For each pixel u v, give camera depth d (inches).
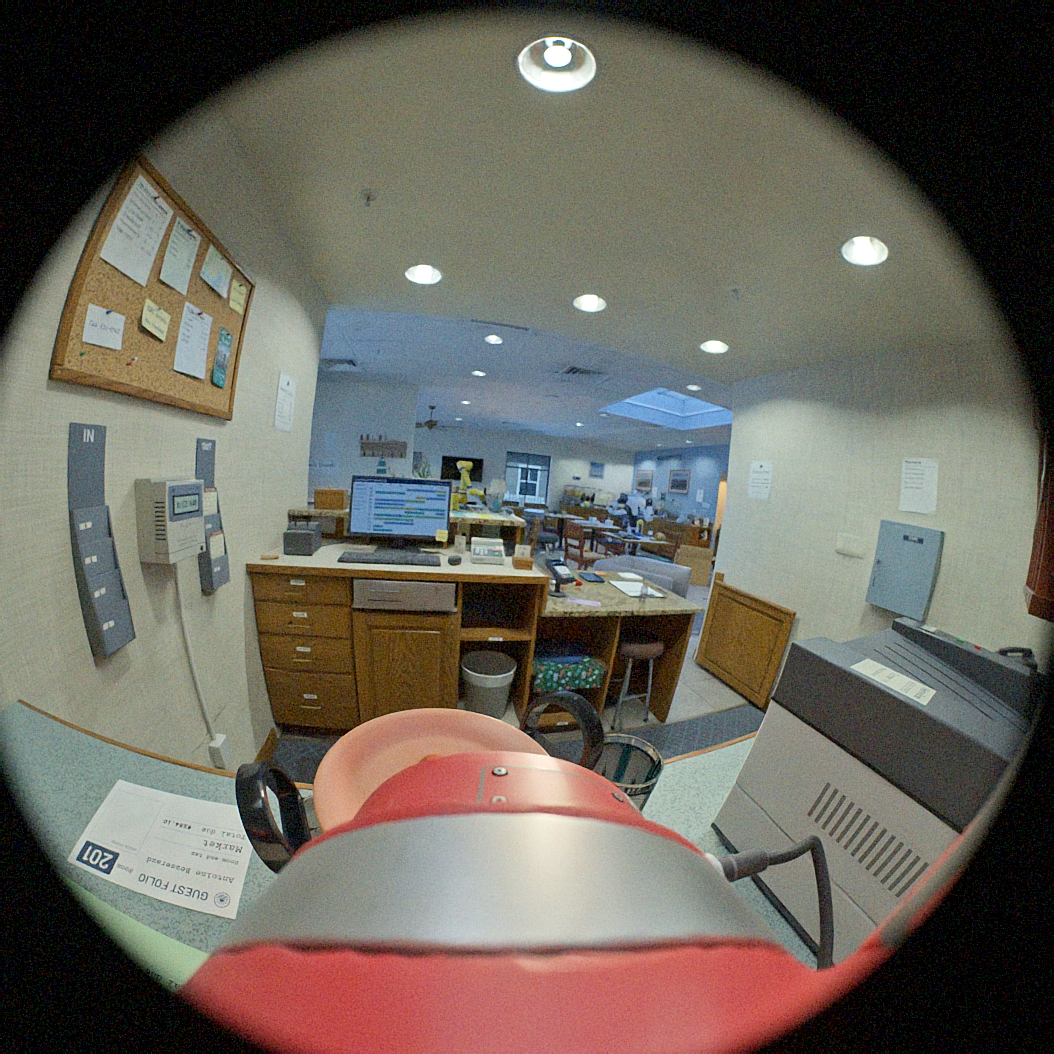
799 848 2.03
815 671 8.99
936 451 35.52
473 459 366.03
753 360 72.86
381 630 55.74
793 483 73.81
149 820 7.61
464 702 68.15
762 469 83.97
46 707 10.31
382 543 73.84
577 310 68.64
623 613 63.32
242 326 34.54
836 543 61.33
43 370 8.73
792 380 70.13
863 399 50.79
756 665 80.20
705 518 275.16
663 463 348.91
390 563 56.32
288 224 35.11
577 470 394.95
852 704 7.34
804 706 9.15
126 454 20.31
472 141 23.78
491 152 25.70
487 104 18.01
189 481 26.79
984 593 26.35
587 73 13.14
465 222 40.56
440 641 58.49
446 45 9.82
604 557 184.07
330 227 38.37
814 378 63.17
